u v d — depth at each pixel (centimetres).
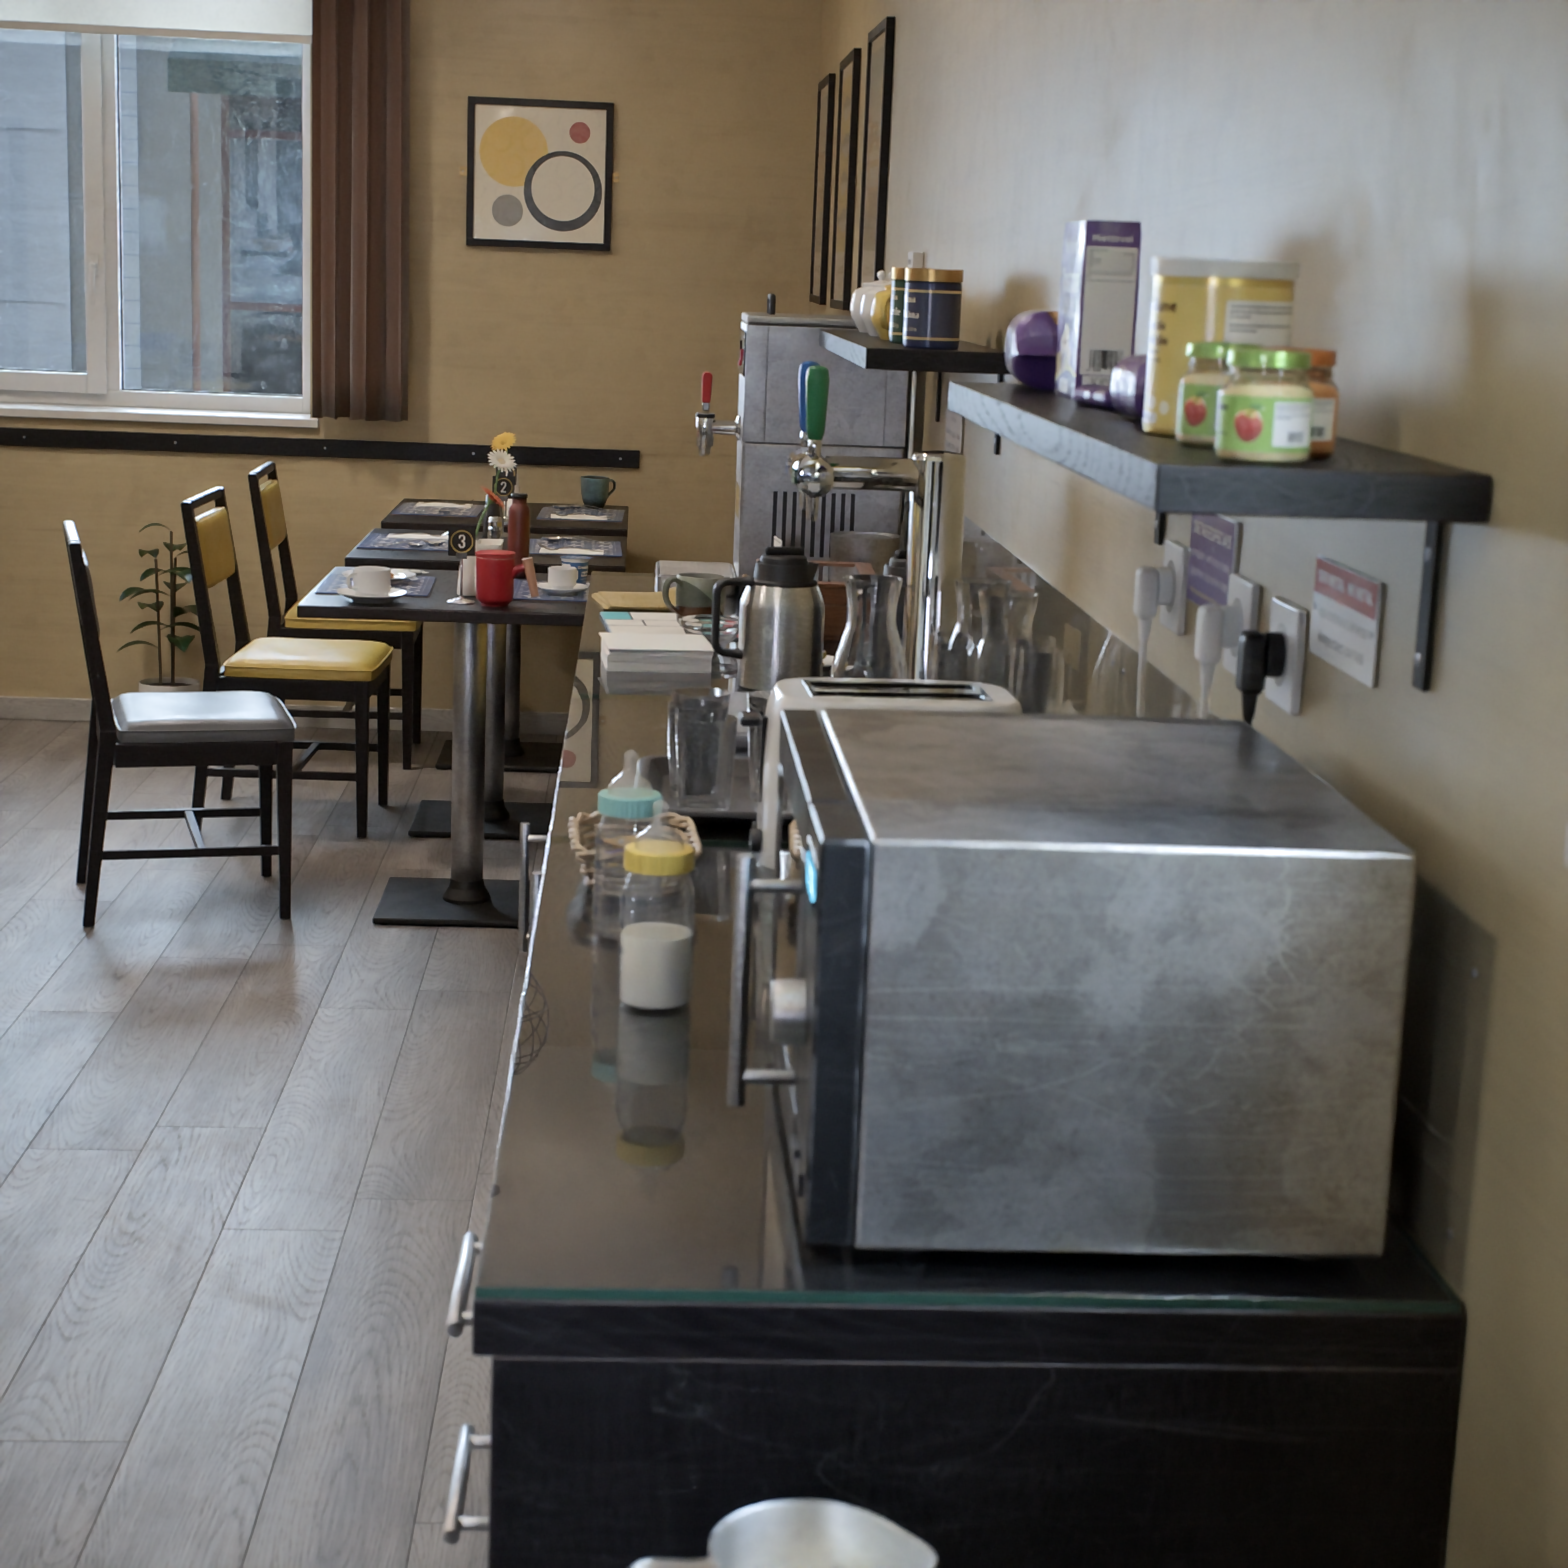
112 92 795.5
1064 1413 157.3
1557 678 145.6
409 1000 523.3
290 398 817.0
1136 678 266.5
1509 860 152.7
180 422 792.8
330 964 547.2
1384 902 155.7
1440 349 168.5
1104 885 154.5
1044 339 245.9
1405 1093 171.6
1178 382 181.1
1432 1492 159.8
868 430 469.1
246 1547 301.9
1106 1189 158.4
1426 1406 158.6
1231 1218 159.3
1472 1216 157.6
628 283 793.6
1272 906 155.4
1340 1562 160.4
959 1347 156.1
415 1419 336.3
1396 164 179.6
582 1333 154.5
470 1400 342.5
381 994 526.7
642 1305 154.4
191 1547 301.4
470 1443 193.8
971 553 399.8
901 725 191.3
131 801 697.8
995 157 385.1
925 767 175.6
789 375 466.3
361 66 765.4
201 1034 495.5
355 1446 328.1
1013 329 249.6
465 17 775.3
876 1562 103.4
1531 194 152.2
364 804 662.6
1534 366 150.8
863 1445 157.0
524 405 799.3
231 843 653.7
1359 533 186.1
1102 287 227.1
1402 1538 160.3
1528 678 150.3
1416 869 155.6
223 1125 445.1
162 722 567.6
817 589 369.8
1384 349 181.2
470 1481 320.0
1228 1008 156.5
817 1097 156.3
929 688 264.1
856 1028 155.5
